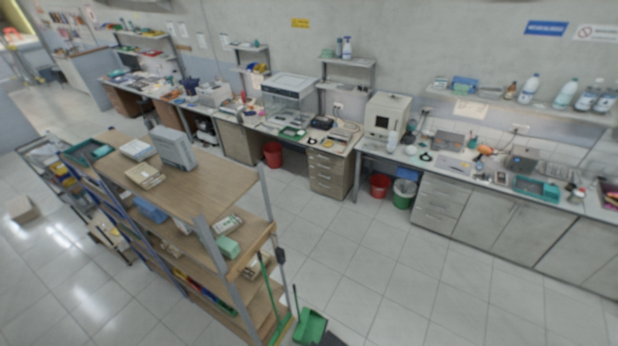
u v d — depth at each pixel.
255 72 3.465
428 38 2.389
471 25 2.177
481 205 2.397
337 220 3.134
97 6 4.857
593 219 1.949
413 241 2.860
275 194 3.522
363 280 2.561
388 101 2.645
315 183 3.352
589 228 2.028
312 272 2.652
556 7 1.872
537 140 2.384
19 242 3.142
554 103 2.078
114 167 1.413
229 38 3.625
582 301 2.311
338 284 2.544
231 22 3.453
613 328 2.143
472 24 2.170
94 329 2.354
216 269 1.345
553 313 2.251
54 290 2.656
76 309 2.498
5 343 2.306
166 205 1.176
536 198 2.105
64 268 2.842
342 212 3.223
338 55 2.804
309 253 2.818
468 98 2.313
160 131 1.298
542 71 2.106
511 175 2.320
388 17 2.463
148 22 4.345
